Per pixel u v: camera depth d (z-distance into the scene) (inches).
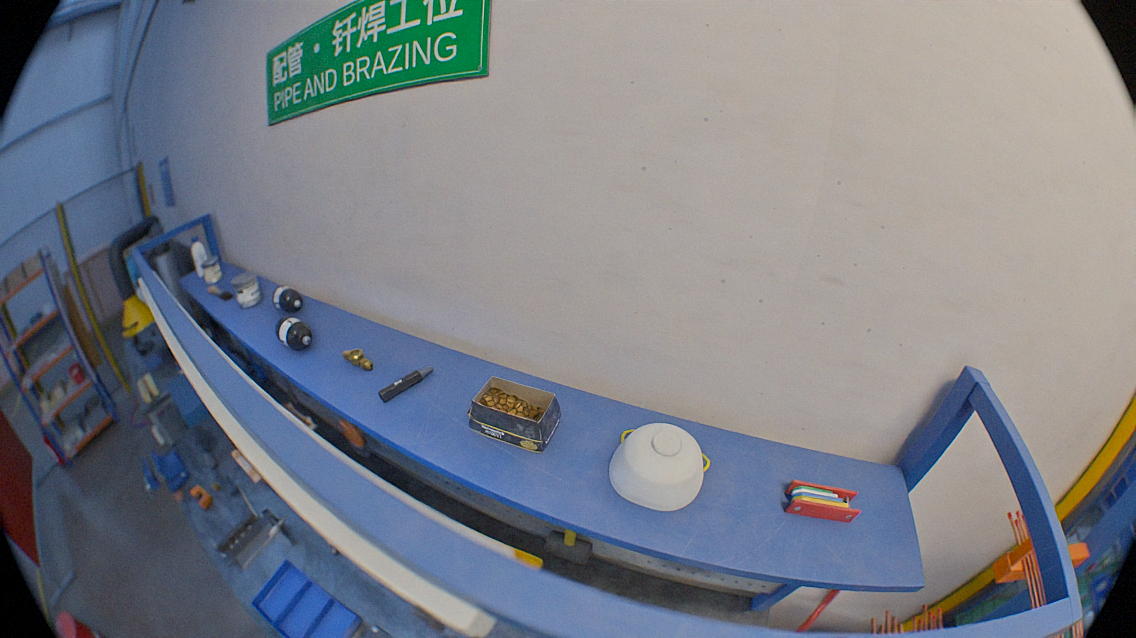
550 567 34.09
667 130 14.91
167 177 47.93
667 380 21.50
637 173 16.46
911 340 14.08
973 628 2.55
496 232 21.08
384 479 41.75
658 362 21.14
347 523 6.79
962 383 11.95
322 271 30.67
